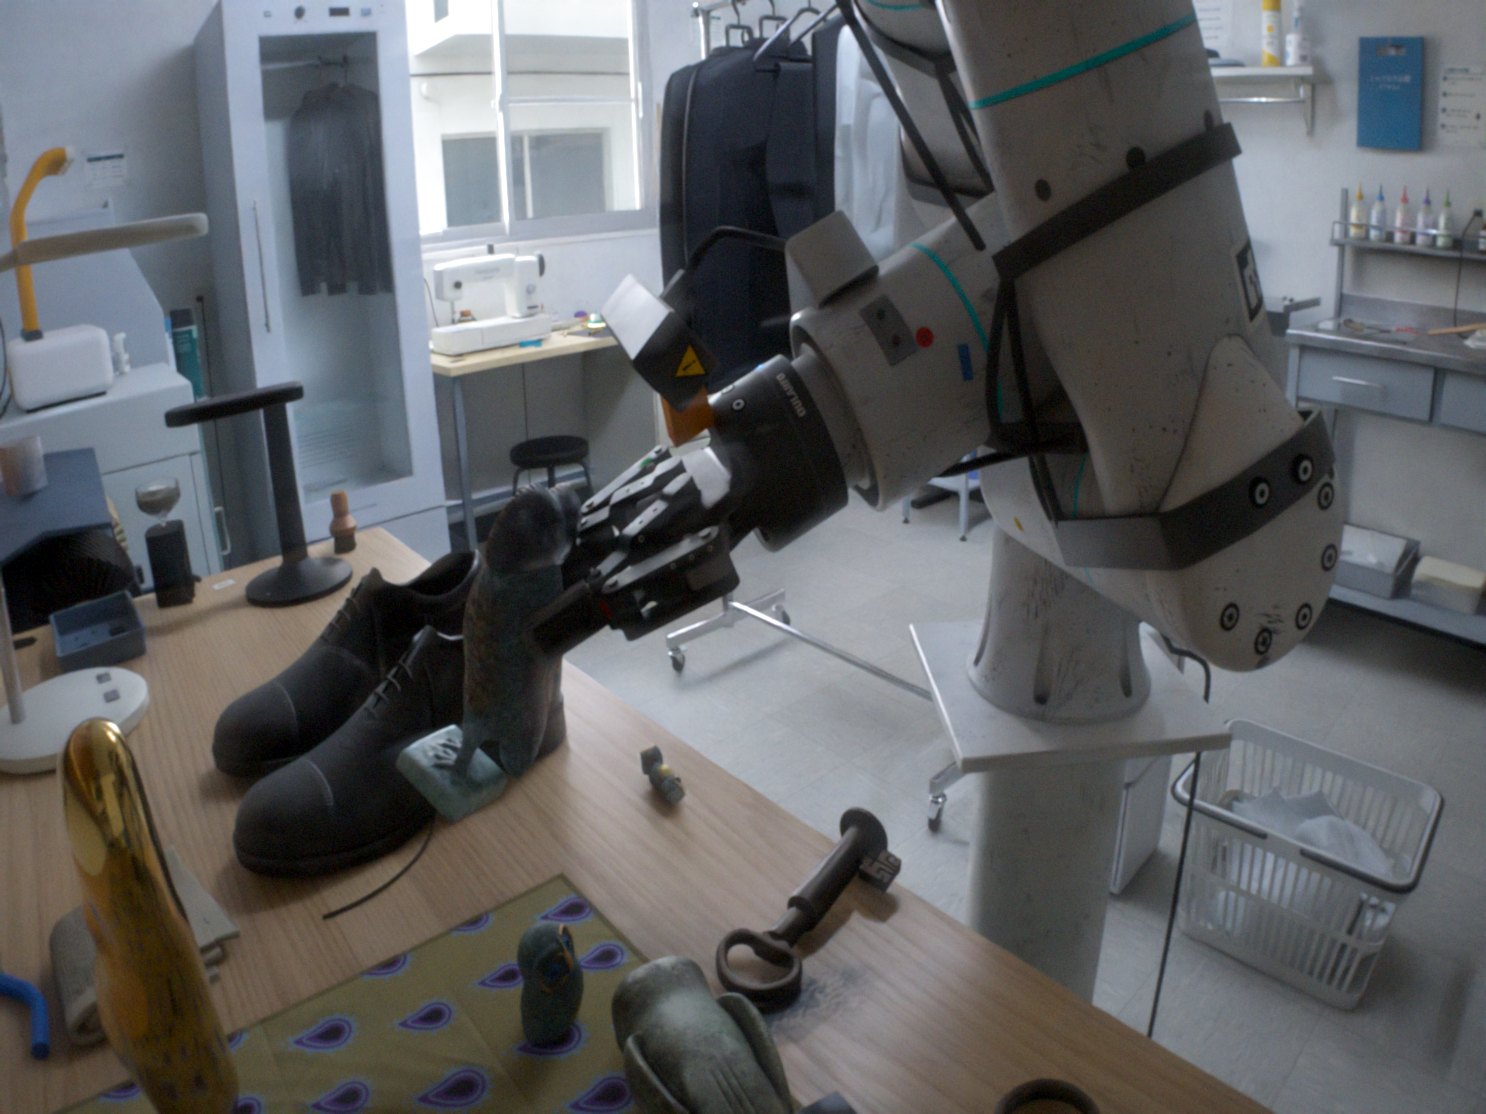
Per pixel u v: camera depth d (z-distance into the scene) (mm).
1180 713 692
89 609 1031
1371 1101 1289
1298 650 2755
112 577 1165
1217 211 337
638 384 3878
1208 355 350
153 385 1733
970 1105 437
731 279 2368
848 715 2608
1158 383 358
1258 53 2847
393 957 546
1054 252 358
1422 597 2433
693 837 658
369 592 812
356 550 1254
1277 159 2888
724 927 572
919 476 465
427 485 3204
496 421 4028
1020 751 664
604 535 509
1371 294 2731
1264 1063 1405
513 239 3928
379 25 2764
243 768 712
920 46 529
